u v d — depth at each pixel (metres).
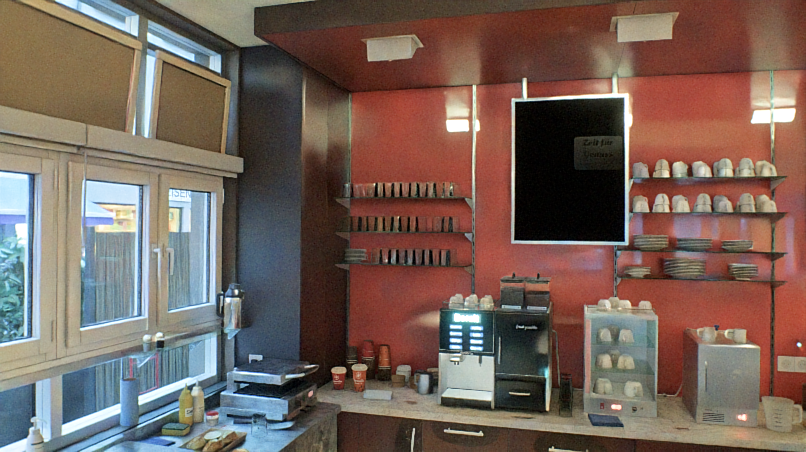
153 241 2.802
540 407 3.038
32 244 2.194
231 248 3.384
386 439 3.157
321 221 3.563
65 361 2.323
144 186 2.782
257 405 2.891
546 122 3.485
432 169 3.814
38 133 2.041
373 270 3.913
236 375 2.929
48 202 2.222
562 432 2.904
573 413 3.062
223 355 3.386
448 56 3.128
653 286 3.430
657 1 2.321
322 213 3.577
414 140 3.852
